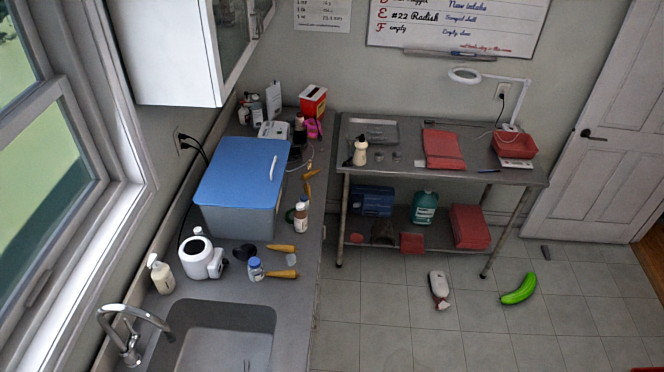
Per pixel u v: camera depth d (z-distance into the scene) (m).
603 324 2.281
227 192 1.435
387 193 2.498
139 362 1.169
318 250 1.526
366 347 2.177
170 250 1.508
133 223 1.275
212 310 1.385
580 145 2.200
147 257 1.355
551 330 2.259
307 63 2.151
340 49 2.079
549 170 2.521
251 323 1.421
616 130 2.101
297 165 1.920
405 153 2.032
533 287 2.408
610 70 1.860
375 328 2.264
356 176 2.701
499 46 1.972
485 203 2.780
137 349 1.205
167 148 1.523
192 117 1.752
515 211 2.103
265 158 1.593
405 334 2.239
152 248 1.386
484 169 1.949
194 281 1.405
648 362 2.079
